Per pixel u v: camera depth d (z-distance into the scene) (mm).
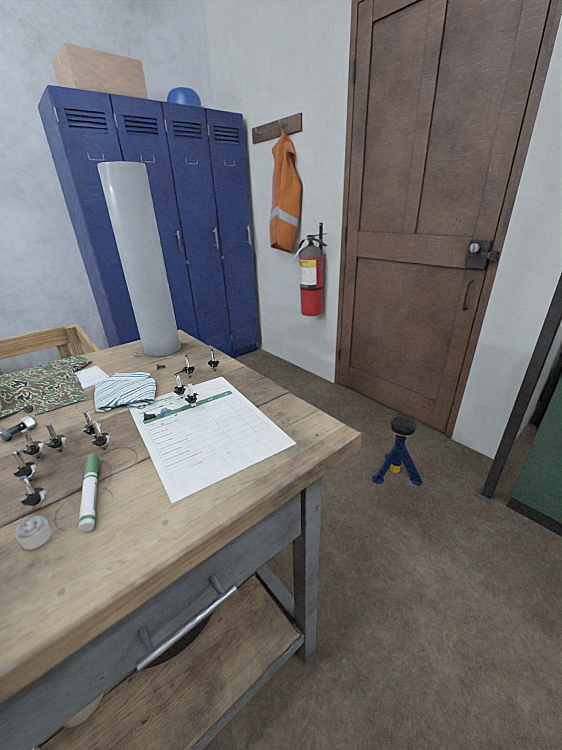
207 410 628
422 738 795
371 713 841
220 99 2372
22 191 1927
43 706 372
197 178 2131
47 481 473
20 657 282
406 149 1513
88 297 2354
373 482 1559
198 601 498
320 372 2520
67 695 390
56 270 2174
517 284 1343
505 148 1225
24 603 323
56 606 320
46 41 1770
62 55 1620
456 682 890
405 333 1845
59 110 1586
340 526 1351
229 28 2078
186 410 630
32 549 376
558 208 1166
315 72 1722
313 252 1999
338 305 2151
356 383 2259
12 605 321
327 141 1808
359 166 1711
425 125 1409
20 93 1777
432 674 909
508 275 1357
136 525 403
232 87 2236
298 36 1726
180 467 491
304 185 2038
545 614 1029
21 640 294
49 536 389
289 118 1930
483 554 1219
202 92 2371
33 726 372
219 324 2633
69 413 634
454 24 1222
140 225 721
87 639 320
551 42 1038
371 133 1615
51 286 2186
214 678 766
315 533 681
